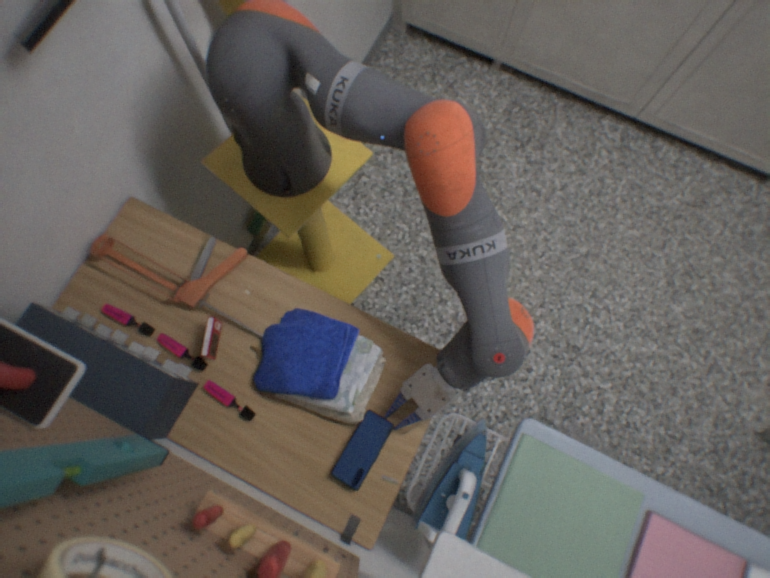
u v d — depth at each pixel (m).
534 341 2.086
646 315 2.124
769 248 2.215
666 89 2.069
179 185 1.433
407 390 1.029
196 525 0.573
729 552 1.064
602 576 1.060
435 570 0.681
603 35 1.982
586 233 2.223
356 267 2.149
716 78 1.924
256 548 0.631
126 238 1.207
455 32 2.315
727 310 2.135
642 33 1.899
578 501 1.099
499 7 2.085
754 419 2.014
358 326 1.157
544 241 2.208
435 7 2.244
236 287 1.178
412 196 2.257
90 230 1.181
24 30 0.768
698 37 1.814
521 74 2.443
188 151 1.399
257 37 0.897
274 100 0.961
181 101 1.275
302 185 1.269
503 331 0.882
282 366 1.067
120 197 1.226
